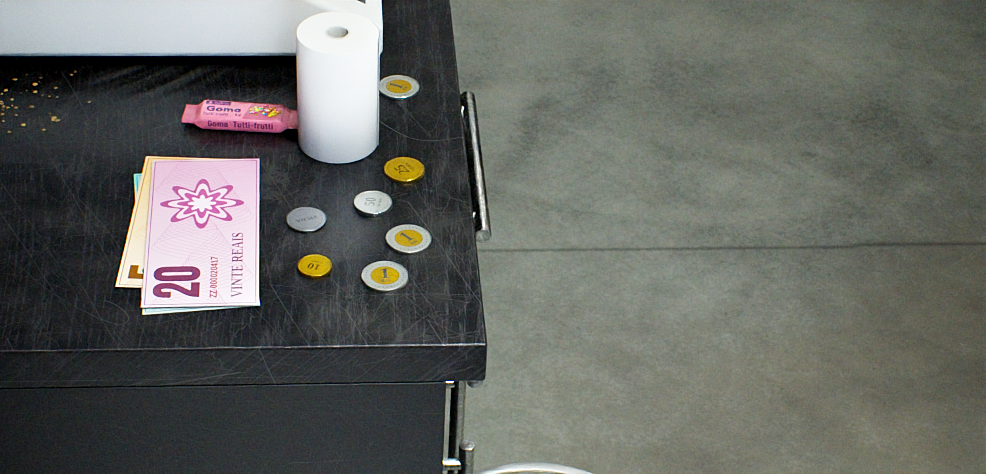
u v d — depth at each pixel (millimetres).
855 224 2629
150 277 1127
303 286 1130
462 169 1229
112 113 1260
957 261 2575
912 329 2460
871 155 2760
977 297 2517
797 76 2915
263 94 1285
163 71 1302
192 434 1122
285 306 1115
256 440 1128
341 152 1222
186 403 1107
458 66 2895
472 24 2991
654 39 2980
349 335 1098
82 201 1185
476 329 1107
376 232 1174
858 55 2969
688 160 2730
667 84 2882
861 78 2918
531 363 2376
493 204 2629
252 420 1118
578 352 2396
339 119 1207
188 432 1120
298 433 1127
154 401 1104
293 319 1106
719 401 2337
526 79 2875
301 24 1204
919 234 2618
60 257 1141
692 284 2512
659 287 2504
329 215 1185
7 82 1283
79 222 1168
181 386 1100
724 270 2538
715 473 2240
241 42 1288
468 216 1190
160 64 1308
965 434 2311
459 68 2891
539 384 2347
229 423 1119
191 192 1193
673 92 2865
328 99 1198
